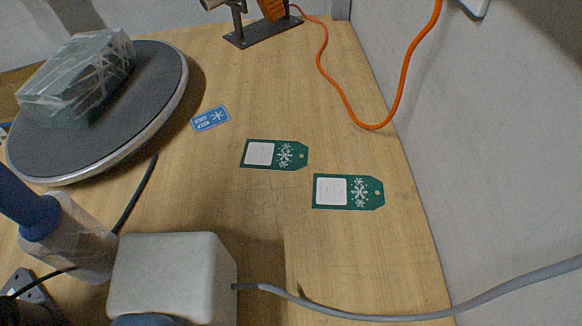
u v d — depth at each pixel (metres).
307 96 0.461
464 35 0.221
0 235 0.313
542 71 0.143
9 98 0.925
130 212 0.340
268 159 0.385
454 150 0.261
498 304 0.192
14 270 0.283
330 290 0.281
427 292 0.273
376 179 0.361
